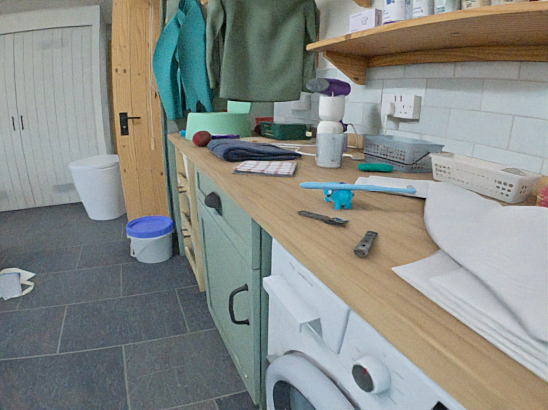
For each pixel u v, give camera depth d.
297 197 0.527
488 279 0.229
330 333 0.423
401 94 0.963
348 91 0.995
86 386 0.956
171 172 1.795
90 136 2.844
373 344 0.333
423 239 0.370
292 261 0.507
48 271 1.724
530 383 0.146
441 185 0.516
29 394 0.854
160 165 2.225
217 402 0.965
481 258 0.261
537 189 0.602
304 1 1.138
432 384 0.252
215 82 1.153
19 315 1.285
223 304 1.045
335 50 0.964
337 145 0.841
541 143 0.584
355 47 0.887
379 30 0.671
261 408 0.893
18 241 2.095
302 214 0.441
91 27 2.389
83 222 2.539
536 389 0.140
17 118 2.449
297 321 0.439
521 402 0.133
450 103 0.799
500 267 0.238
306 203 0.497
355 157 0.968
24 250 1.961
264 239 0.617
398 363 0.294
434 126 0.872
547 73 0.522
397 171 0.780
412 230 0.398
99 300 1.503
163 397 0.964
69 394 0.903
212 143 0.939
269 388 0.631
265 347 0.758
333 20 1.187
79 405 0.864
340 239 0.367
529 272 0.220
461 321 0.216
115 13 1.650
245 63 1.185
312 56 1.264
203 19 1.425
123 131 2.017
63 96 2.569
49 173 2.803
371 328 0.338
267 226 0.462
